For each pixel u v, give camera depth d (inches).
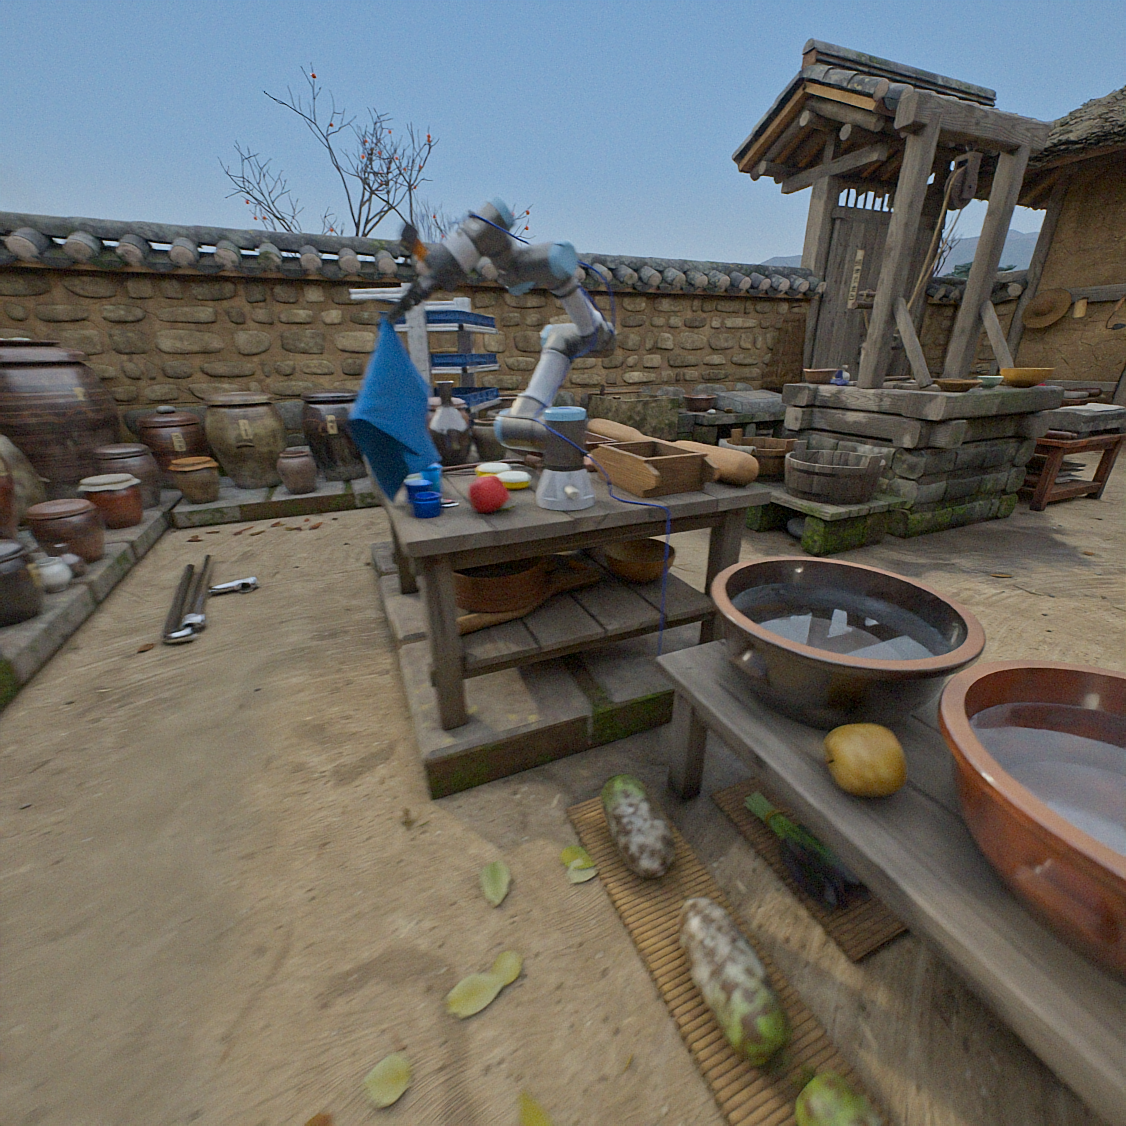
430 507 41.13
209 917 35.30
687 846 39.52
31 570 64.33
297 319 137.60
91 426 111.83
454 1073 27.56
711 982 28.56
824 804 27.87
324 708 55.88
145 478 109.63
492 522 40.36
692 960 29.97
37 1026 29.73
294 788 45.65
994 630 69.97
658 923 34.25
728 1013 27.46
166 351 129.29
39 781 46.75
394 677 61.09
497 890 36.55
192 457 116.81
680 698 41.03
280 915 35.37
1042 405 103.35
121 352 125.96
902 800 28.08
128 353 126.68
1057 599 78.36
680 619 52.96
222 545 103.88
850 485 92.01
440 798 44.46
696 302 182.59
